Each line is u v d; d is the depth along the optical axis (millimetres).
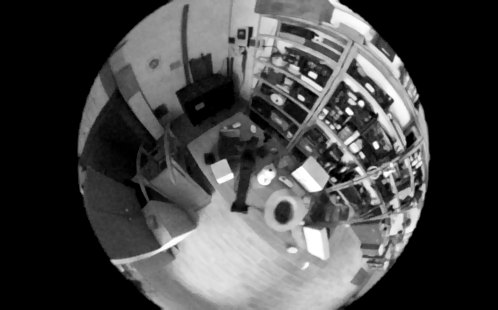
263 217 822
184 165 1081
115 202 334
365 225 968
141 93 966
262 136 1143
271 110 1680
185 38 797
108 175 462
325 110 924
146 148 1379
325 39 406
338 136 969
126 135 875
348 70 468
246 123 1196
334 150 1326
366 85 415
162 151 1736
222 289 816
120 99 591
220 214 1447
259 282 966
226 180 921
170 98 1619
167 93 1482
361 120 686
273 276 1035
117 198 387
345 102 735
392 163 437
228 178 896
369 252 747
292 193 842
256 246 1286
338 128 975
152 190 1402
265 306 599
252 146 543
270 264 1151
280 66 1003
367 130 671
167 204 1035
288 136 1653
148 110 1284
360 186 1213
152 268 387
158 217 711
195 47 1111
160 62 864
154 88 1171
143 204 1021
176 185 982
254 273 1058
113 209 266
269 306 595
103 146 468
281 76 1163
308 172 790
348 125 809
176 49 895
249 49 1338
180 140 1875
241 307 563
